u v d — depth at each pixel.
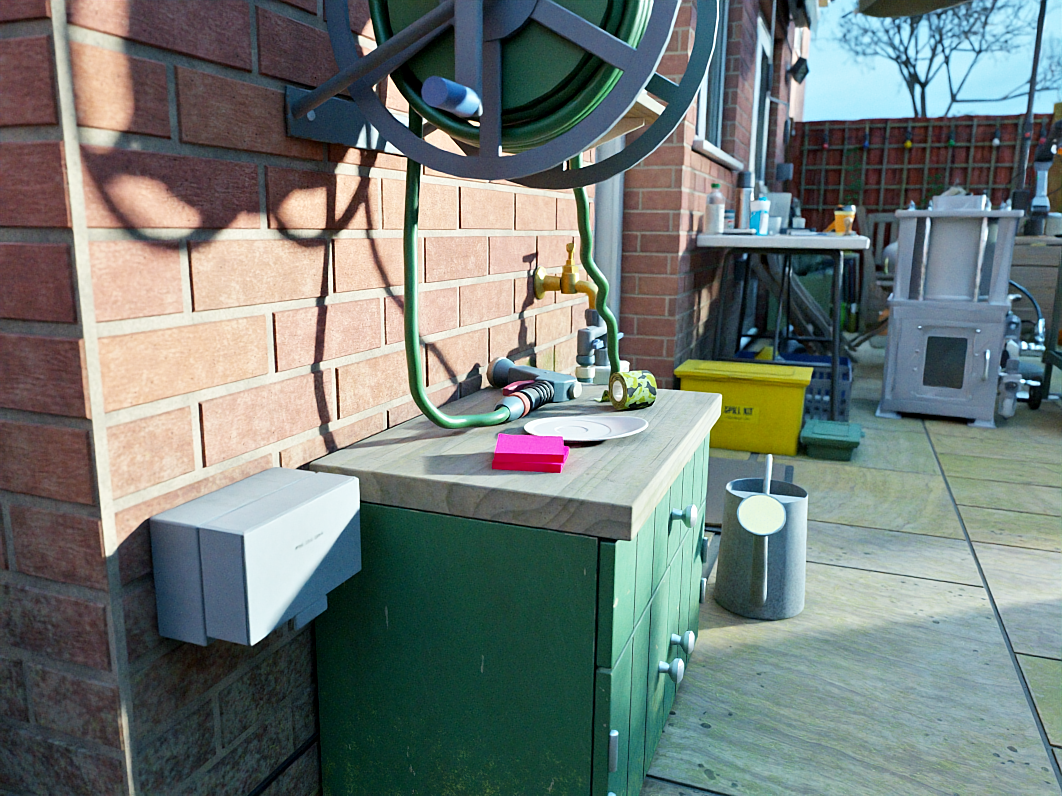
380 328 1.056
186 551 0.706
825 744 1.235
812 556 1.950
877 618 1.640
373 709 0.950
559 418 1.107
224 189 0.773
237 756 0.859
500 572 0.854
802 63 6.060
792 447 2.807
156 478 0.724
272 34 0.818
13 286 0.656
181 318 0.740
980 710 1.328
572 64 0.771
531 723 0.875
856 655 1.496
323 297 0.939
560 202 1.667
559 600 0.835
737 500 1.625
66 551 0.692
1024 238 3.802
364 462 0.922
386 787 0.964
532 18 0.768
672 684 1.205
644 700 1.009
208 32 0.737
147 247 0.693
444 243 1.204
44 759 0.755
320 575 0.787
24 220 0.638
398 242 1.080
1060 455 2.866
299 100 0.840
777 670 1.441
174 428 0.739
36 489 0.691
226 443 0.804
